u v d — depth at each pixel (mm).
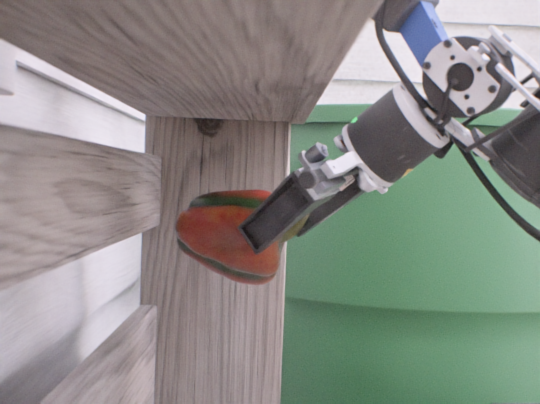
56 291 813
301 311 1139
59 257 472
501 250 1080
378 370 1083
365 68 1691
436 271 1072
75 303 888
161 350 913
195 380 915
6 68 579
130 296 1288
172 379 915
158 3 310
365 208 1096
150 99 705
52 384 820
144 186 785
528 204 1098
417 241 1076
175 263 909
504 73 589
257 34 368
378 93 1699
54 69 763
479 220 1079
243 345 915
